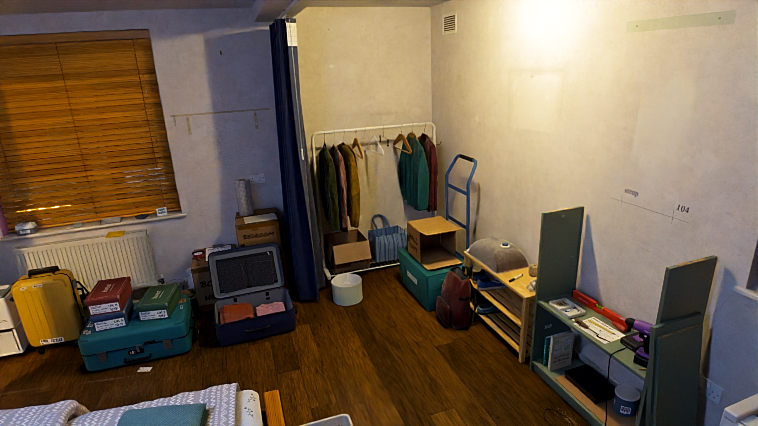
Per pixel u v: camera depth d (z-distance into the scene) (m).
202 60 3.514
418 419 2.422
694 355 1.853
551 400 2.509
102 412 1.715
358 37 3.863
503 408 2.470
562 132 2.627
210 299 3.610
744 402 1.478
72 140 3.433
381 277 4.097
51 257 3.454
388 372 2.813
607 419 2.241
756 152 1.628
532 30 2.741
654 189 2.083
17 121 3.269
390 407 2.518
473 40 3.400
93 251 3.547
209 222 3.899
